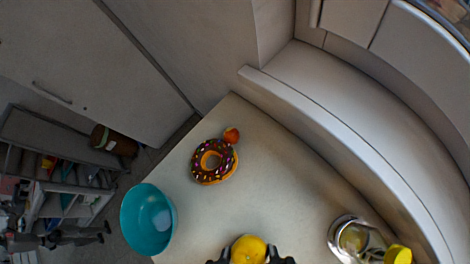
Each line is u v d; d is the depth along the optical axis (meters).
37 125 0.864
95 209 1.595
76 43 0.523
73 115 1.216
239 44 0.187
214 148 0.287
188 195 0.319
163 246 0.251
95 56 0.630
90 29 0.522
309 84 0.164
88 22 0.493
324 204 0.206
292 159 0.255
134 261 1.264
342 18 0.095
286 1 0.129
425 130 0.072
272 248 0.189
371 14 0.064
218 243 0.261
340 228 0.162
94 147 1.382
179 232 0.300
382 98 0.113
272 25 0.149
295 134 0.265
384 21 0.057
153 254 0.238
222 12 0.152
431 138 0.065
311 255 0.187
